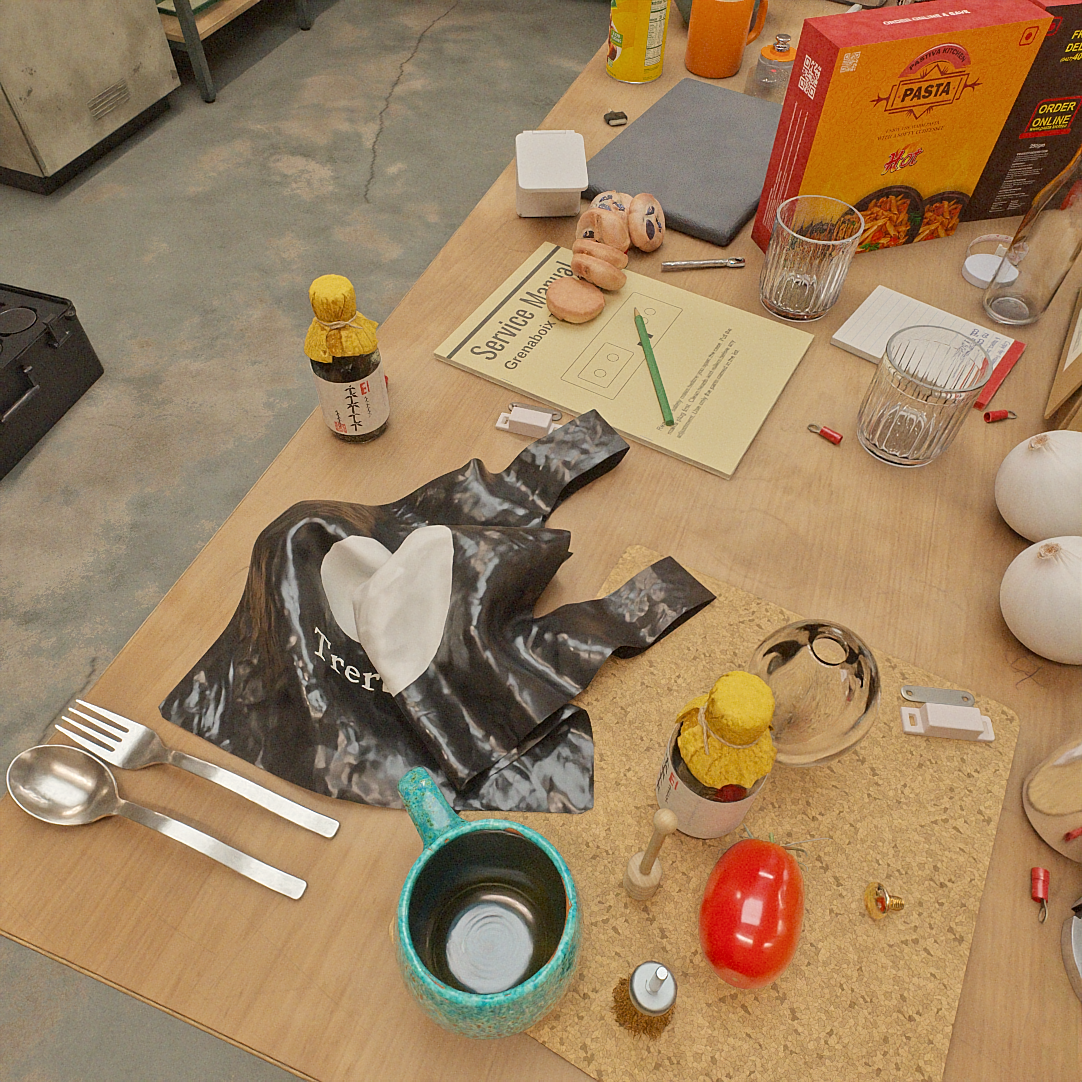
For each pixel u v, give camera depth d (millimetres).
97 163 2490
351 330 640
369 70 2892
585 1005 464
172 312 2084
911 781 545
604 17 3192
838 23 749
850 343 804
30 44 2143
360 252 2255
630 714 569
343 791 526
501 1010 389
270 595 566
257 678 570
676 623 613
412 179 2480
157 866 507
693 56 1140
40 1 2136
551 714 548
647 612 609
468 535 570
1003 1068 454
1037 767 532
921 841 522
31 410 1771
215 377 1945
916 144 821
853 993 470
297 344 2022
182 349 2002
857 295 863
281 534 581
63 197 2378
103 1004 1171
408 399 757
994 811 535
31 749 528
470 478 658
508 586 568
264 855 512
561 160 865
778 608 624
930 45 745
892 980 475
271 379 1945
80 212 2336
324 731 532
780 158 836
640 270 882
